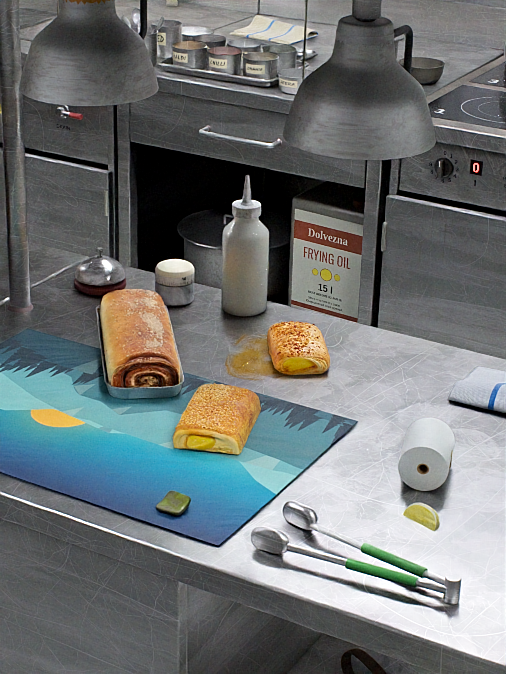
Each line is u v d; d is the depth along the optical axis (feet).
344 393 6.683
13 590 5.990
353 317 12.240
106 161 12.563
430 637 4.997
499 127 10.713
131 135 12.242
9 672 6.190
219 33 13.266
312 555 5.352
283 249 12.955
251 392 6.426
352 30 5.257
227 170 14.256
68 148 12.723
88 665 5.920
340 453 6.169
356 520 5.682
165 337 6.821
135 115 12.150
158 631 5.642
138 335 6.771
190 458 6.073
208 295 7.689
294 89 11.367
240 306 7.411
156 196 13.228
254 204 7.300
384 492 5.883
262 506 5.740
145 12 6.277
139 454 6.093
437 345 7.185
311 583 5.279
